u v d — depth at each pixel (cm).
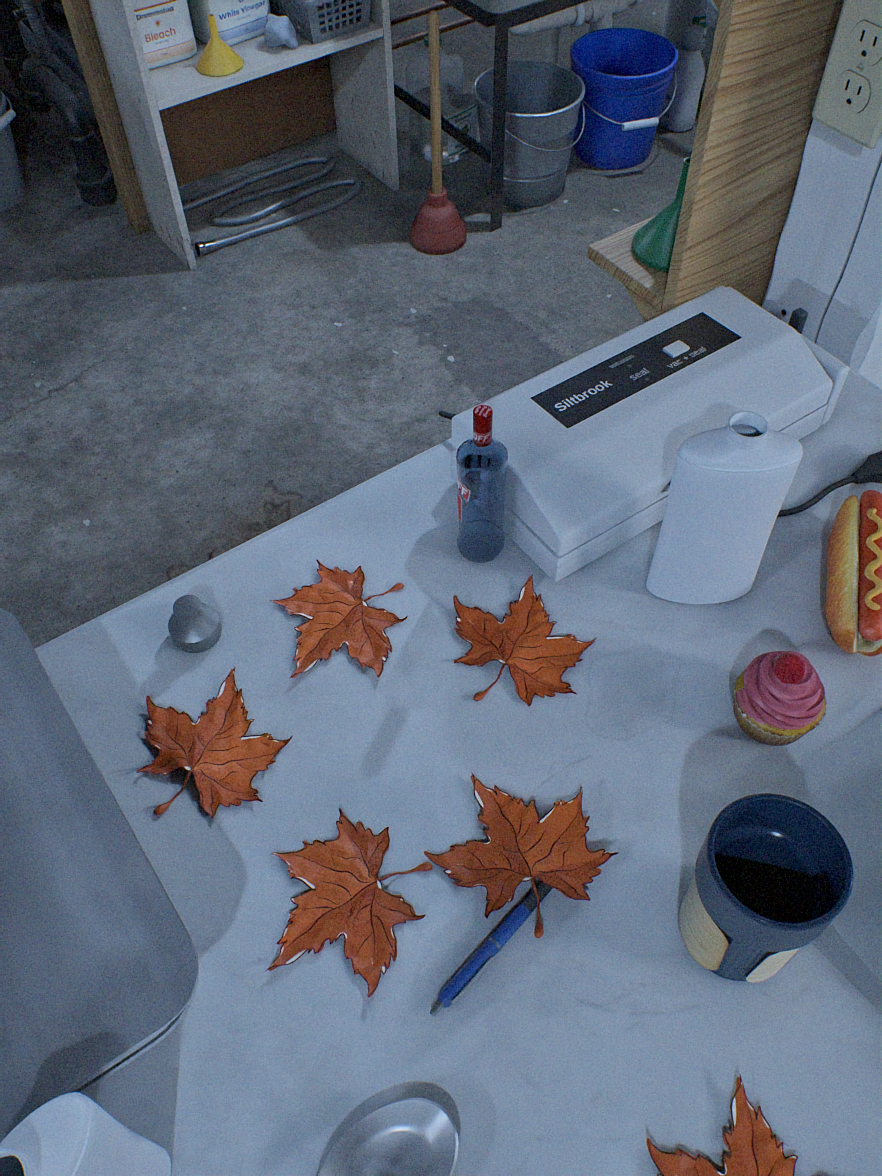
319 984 63.3
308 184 259.1
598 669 77.3
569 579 82.7
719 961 60.5
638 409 82.5
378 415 205.7
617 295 228.4
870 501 80.8
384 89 236.6
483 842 68.3
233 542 185.9
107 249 243.2
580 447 80.0
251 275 235.7
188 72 213.4
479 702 75.7
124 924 54.5
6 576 181.6
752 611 80.4
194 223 249.3
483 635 79.2
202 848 69.0
